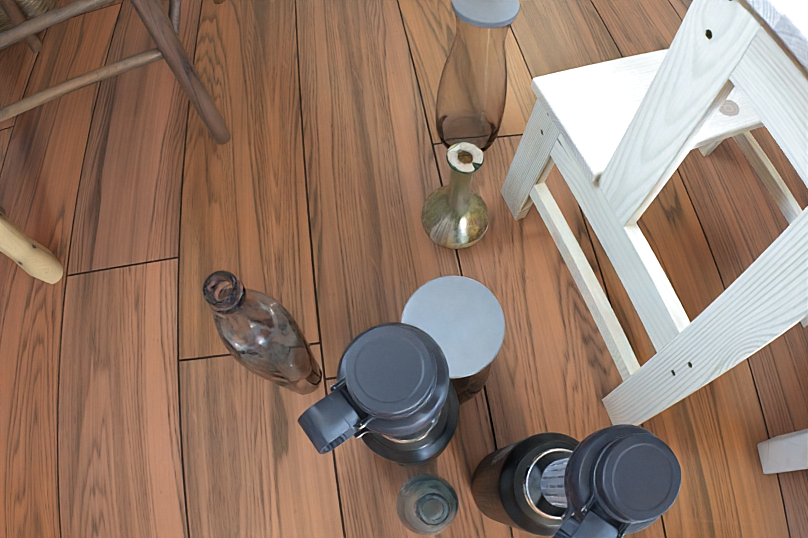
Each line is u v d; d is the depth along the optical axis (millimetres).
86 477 584
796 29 206
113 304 682
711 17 269
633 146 404
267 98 824
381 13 904
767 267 294
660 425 603
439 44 867
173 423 616
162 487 582
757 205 733
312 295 684
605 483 239
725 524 545
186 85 656
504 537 557
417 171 759
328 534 563
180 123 809
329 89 828
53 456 593
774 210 729
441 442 419
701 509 556
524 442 421
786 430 588
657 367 471
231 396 631
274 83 837
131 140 799
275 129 796
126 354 652
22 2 848
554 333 657
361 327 666
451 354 390
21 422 610
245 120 806
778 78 237
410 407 257
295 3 929
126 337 662
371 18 899
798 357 629
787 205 622
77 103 843
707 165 763
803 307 270
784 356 631
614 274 689
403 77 835
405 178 754
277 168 766
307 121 801
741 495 558
